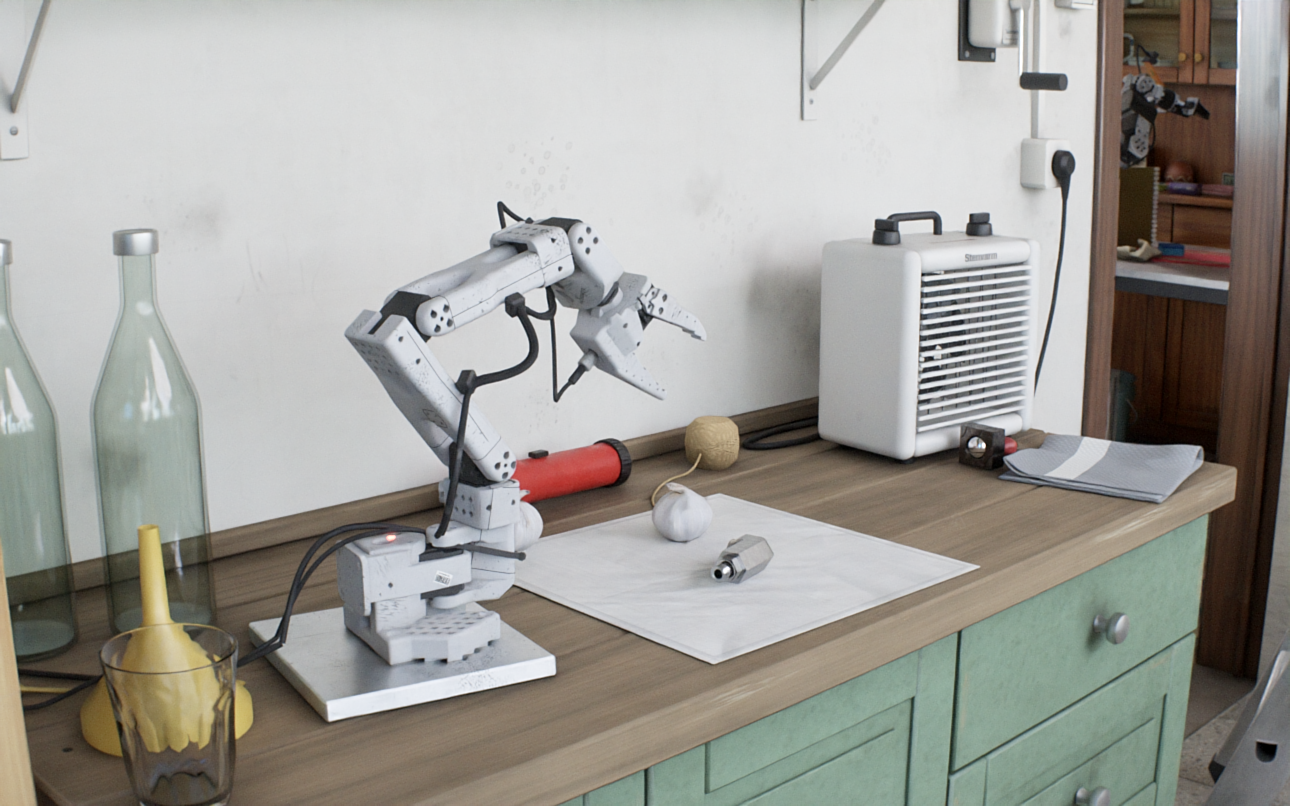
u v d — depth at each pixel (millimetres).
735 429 1549
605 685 1003
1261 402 2940
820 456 1604
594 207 1512
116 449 1186
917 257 1507
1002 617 1293
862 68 1776
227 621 1109
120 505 1196
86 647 1047
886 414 1551
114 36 1129
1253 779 2101
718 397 1683
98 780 842
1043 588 1284
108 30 1124
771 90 1670
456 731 928
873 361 1556
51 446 1145
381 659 1002
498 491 1039
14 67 1069
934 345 1596
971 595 1201
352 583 1009
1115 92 2184
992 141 1991
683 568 1238
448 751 900
